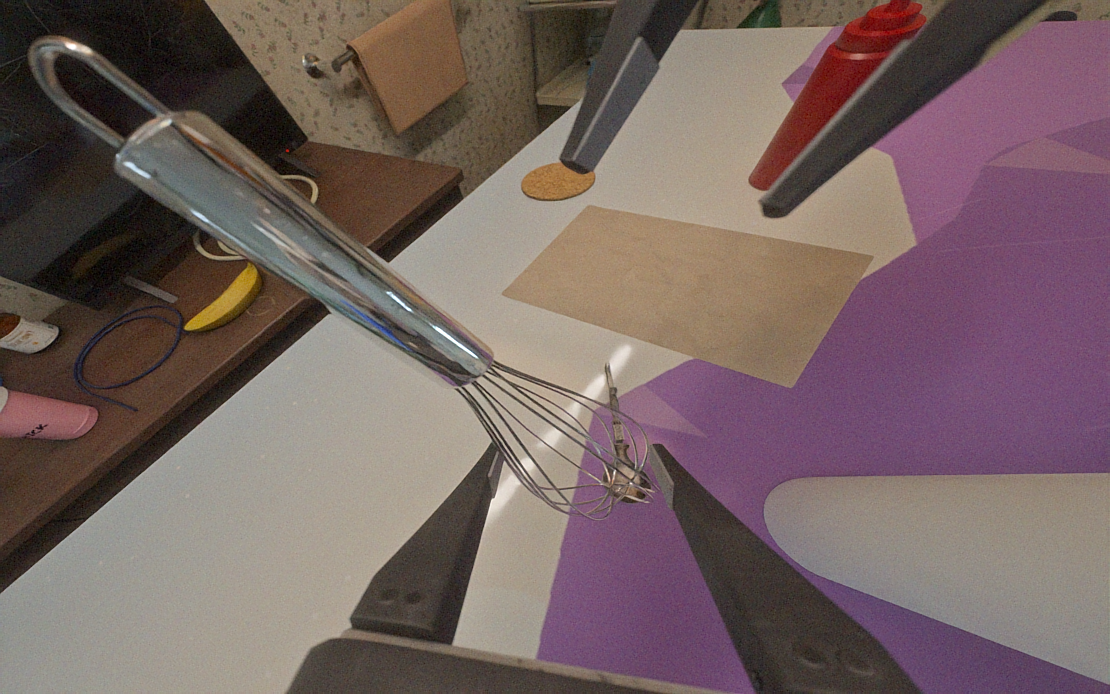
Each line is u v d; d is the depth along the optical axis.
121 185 0.525
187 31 0.506
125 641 0.330
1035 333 0.294
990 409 0.275
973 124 0.411
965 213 0.359
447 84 0.916
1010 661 0.213
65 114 0.453
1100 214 0.330
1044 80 0.420
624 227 0.448
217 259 0.623
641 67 0.083
